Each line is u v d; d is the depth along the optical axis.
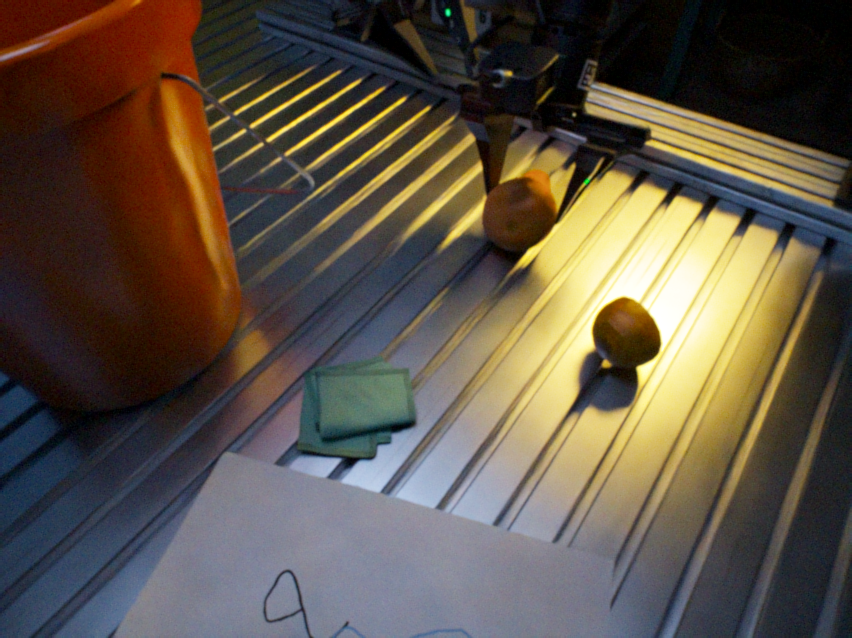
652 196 0.606
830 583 0.375
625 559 0.386
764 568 0.382
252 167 0.647
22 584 0.376
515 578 0.366
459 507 0.398
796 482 0.419
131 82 0.278
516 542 0.382
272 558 0.374
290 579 0.366
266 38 0.846
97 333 0.370
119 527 0.392
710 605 0.357
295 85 0.759
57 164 0.280
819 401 0.461
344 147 0.682
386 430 0.433
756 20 1.848
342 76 0.773
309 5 0.843
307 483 0.408
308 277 0.545
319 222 0.587
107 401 0.432
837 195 0.546
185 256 0.385
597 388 0.459
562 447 0.425
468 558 0.374
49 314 0.343
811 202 0.551
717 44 1.776
